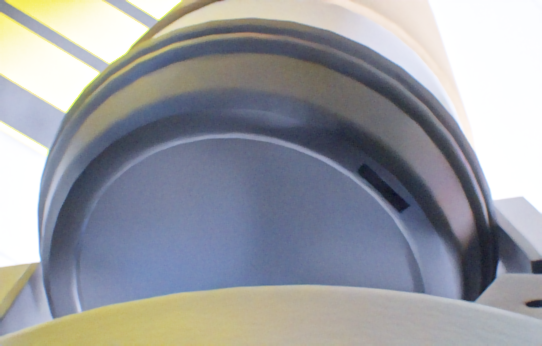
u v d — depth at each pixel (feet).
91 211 0.496
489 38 1.214
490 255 0.506
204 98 0.456
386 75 0.481
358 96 0.467
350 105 0.460
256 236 0.487
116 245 0.502
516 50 1.221
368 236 0.476
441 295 0.475
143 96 0.473
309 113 0.450
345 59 0.476
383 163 0.453
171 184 0.483
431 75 0.548
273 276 0.495
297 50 0.475
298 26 0.484
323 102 0.455
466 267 0.475
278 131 0.453
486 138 1.198
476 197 0.493
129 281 0.510
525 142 1.211
